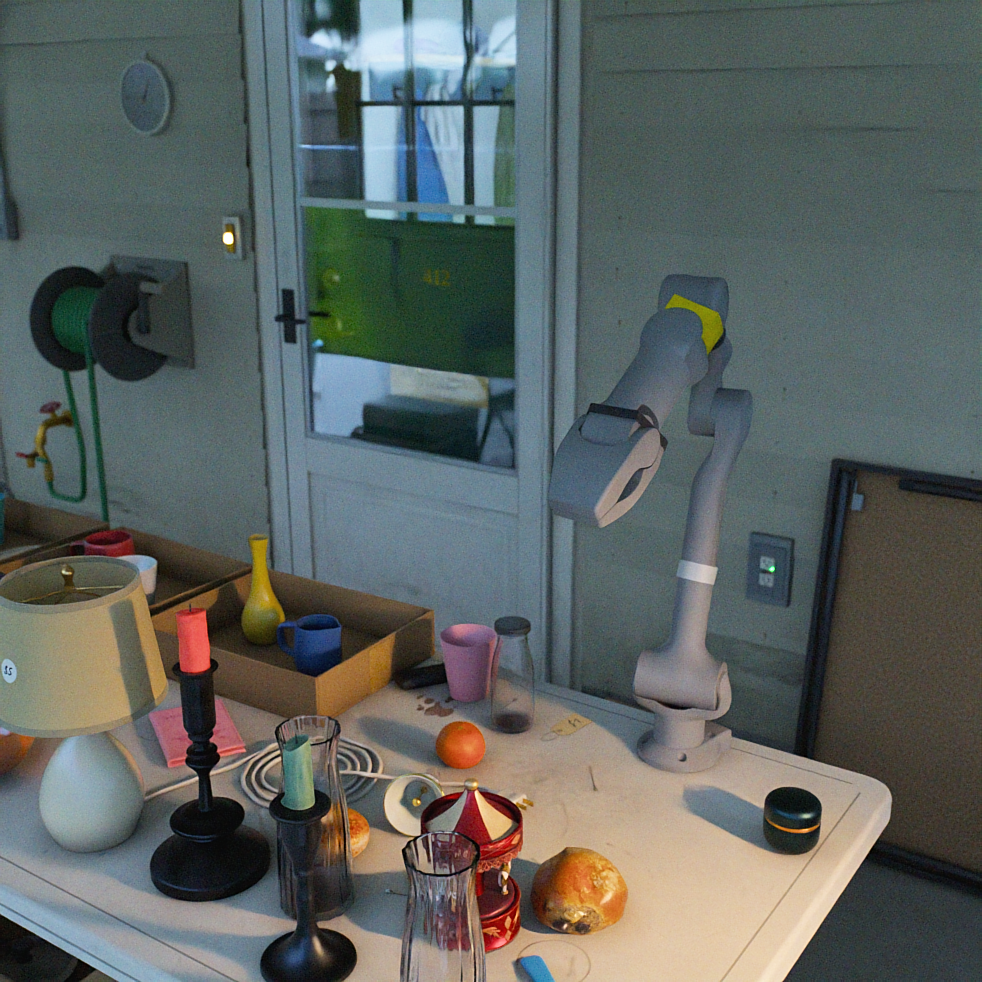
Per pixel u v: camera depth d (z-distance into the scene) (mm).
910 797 2601
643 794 1518
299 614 2041
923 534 2540
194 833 1323
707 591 1576
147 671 1359
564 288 2907
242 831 1386
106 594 1446
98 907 1307
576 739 1651
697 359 1364
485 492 3162
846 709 2662
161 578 2204
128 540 2136
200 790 1343
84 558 1426
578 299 2909
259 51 3227
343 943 1237
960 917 2459
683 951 1236
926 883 2567
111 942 1253
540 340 2956
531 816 1472
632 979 1197
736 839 1425
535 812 1480
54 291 3588
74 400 3818
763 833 1410
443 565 3315
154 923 1281
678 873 1362
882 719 2620
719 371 1560
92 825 1380
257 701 1734
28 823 1461
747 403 1578
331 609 1998
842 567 2641
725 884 1342
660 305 1408
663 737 1585
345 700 1725
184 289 3621
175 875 1325
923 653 2561
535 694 1777
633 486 1289
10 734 1513
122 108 3582
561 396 2985
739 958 1226
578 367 2960
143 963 1224
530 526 3107
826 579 2662
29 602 1413
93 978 1878
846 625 2646
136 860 1389
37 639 1289
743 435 1585
